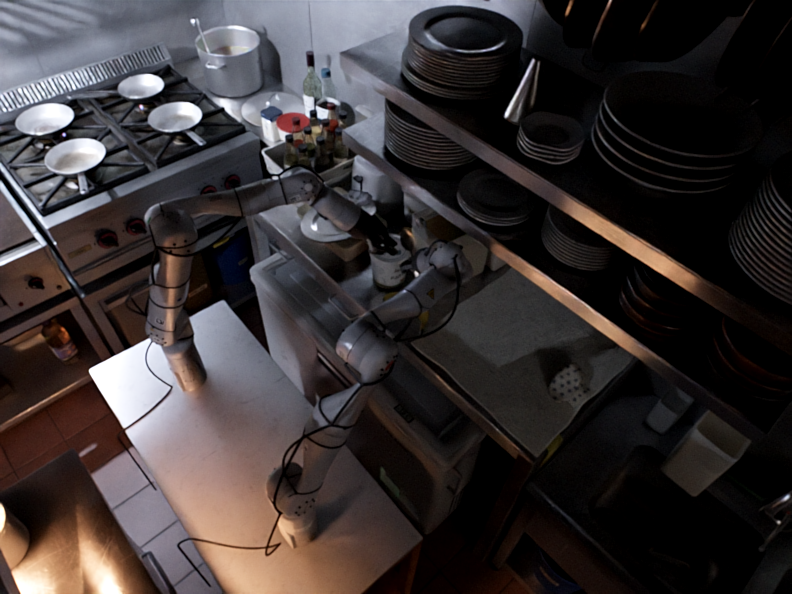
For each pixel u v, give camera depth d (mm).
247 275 2882
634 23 911
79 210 1976
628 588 1458
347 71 1515
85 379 2461
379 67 1459
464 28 1405
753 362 1066
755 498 1626
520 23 1539
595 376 1672
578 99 1407
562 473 1645
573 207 1176
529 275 1385
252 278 2150
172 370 1713
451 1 1674
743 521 1591
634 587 1450
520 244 1406
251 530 1523
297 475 1291
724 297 1022
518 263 1393
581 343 1747
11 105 2288
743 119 1123
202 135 2327
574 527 1540
